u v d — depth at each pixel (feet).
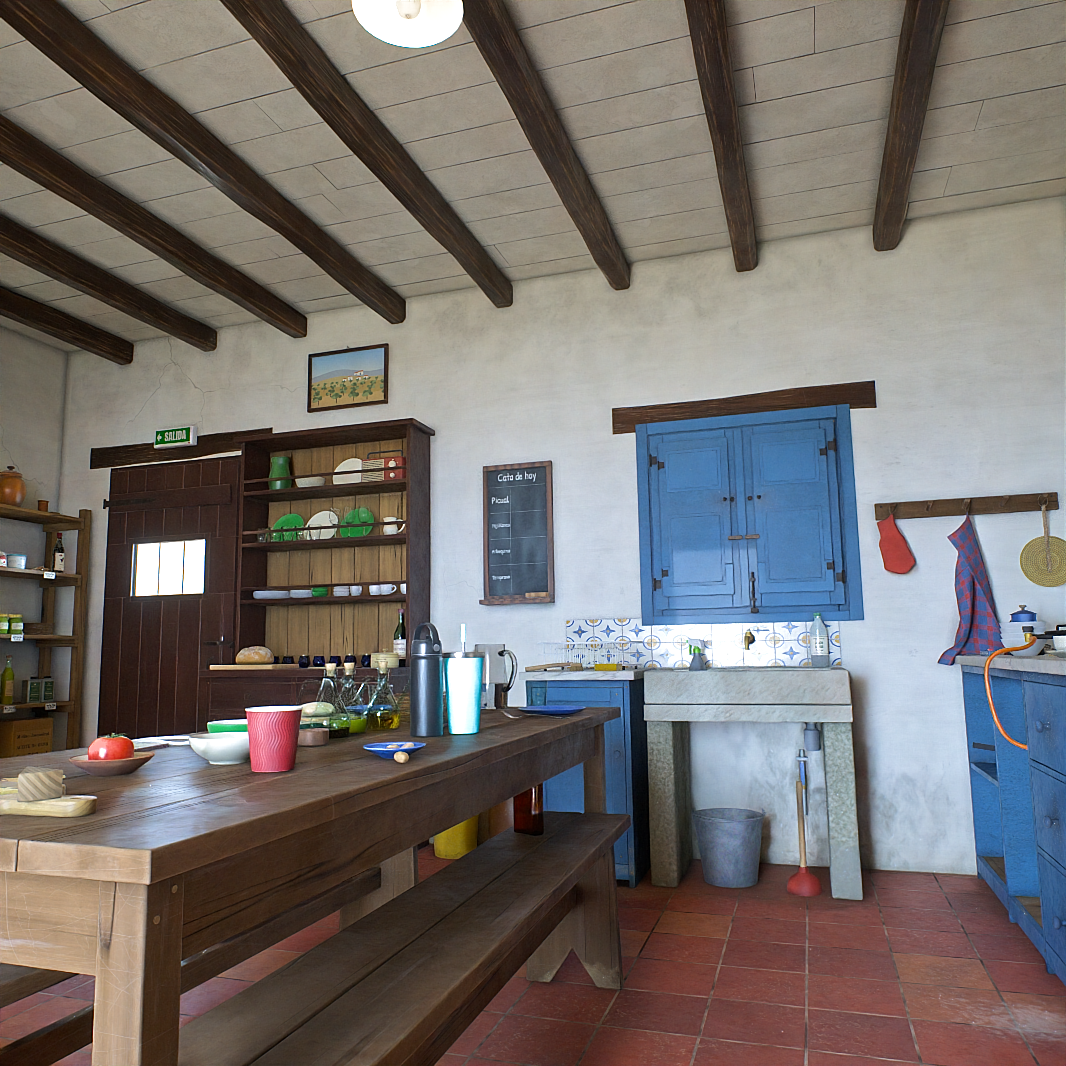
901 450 12.359
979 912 9.785
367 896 8.681
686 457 13.139
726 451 12.971
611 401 13.848
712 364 13.399
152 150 10.703
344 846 4.046
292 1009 3.849
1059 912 7.419
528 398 14.316
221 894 3.196
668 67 9.342
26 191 11.581
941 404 12.265
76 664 16.269
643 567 13.307
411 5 6.401
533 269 14.234
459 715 6.199
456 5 6.533
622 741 11.353
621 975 7.781
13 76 9.292
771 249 13.325
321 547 14.932
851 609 12.273
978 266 12.332
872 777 11.944
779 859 12.196
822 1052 6.452
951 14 8.592
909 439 12.344
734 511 12.877
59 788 3.225
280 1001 3.941
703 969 8.197
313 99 9.098
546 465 13.973
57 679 16.749
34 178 10.475
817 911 9.950
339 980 4.190
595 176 11.470
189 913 3.028
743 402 13.149
